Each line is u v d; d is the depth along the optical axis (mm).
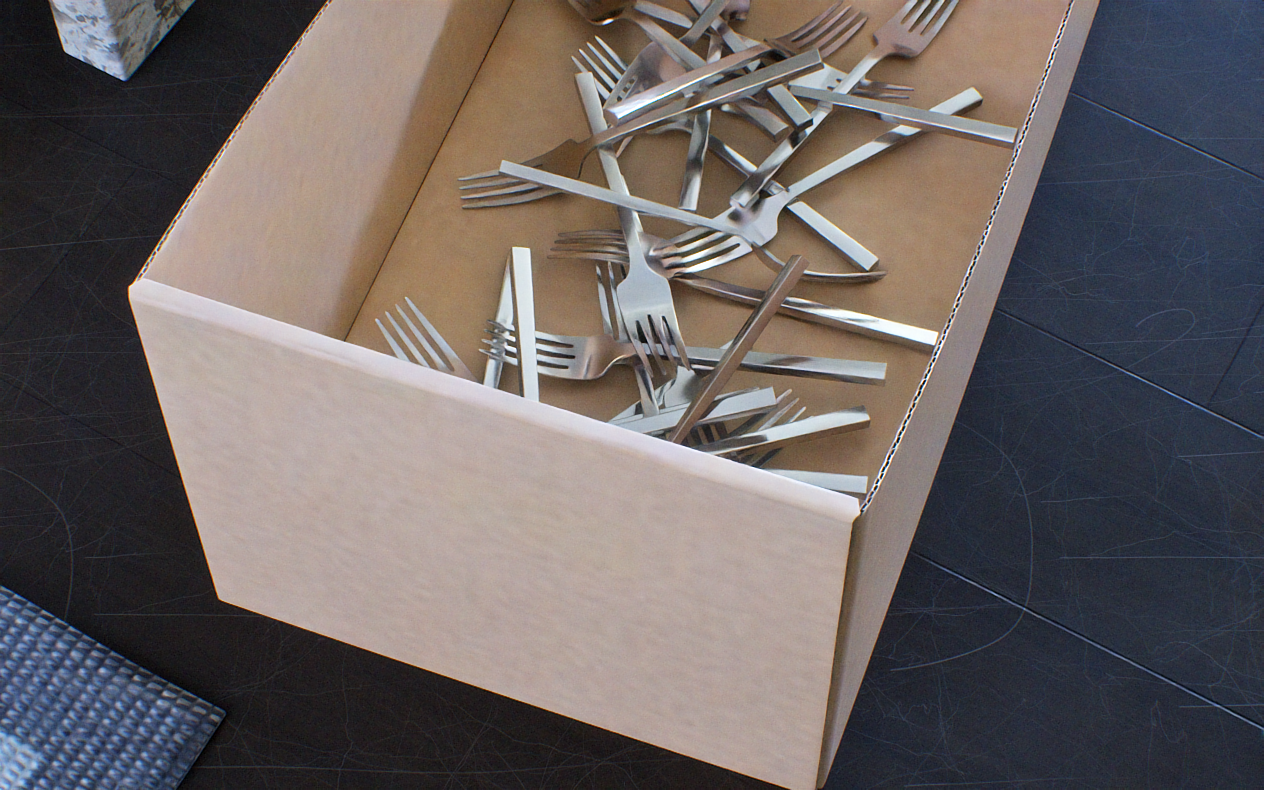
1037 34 1289
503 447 935
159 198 1257
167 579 1154
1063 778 1096
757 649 997
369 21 1130
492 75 1285
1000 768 1099
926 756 1103
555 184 1202
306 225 1121
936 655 1126
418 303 1220
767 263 1212
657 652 1031
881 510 938
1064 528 1155
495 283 1224
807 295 1216
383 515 1017
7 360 1213
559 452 924
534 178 1202
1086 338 1204
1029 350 1201
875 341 1203
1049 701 1114
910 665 1124
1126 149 1256
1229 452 1172
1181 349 1200
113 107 1285
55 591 1153
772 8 1301
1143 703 1112
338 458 990
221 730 1117
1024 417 1184
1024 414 1185
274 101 1047
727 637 997
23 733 1114
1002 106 1268
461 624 1076
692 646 1015
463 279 1226
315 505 1032
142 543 1164
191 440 1024
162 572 1156
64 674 1127
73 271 1237
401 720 1118
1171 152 1255
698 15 1280
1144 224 1234
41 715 1118
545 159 1251
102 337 1218
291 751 1112
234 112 1281
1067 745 1104
